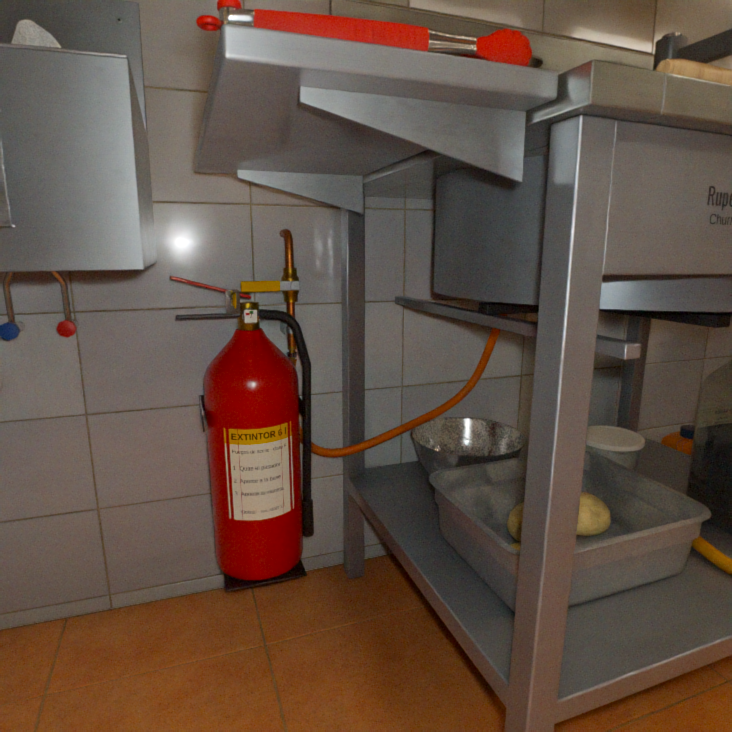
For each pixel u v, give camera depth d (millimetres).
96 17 775
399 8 938
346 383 995
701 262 458
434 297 1083
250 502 859
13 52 448
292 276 909
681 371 1379
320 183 765
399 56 337
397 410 1108
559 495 454
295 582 1073
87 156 484
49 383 870
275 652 882
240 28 302
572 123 392
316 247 978
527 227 578
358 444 1009
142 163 627
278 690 804
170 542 998
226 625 946
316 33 345
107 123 484
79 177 485
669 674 569
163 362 926
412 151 590
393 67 337
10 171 466
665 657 568
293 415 880
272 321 978
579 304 418
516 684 518
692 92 387
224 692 798
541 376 450
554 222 420
